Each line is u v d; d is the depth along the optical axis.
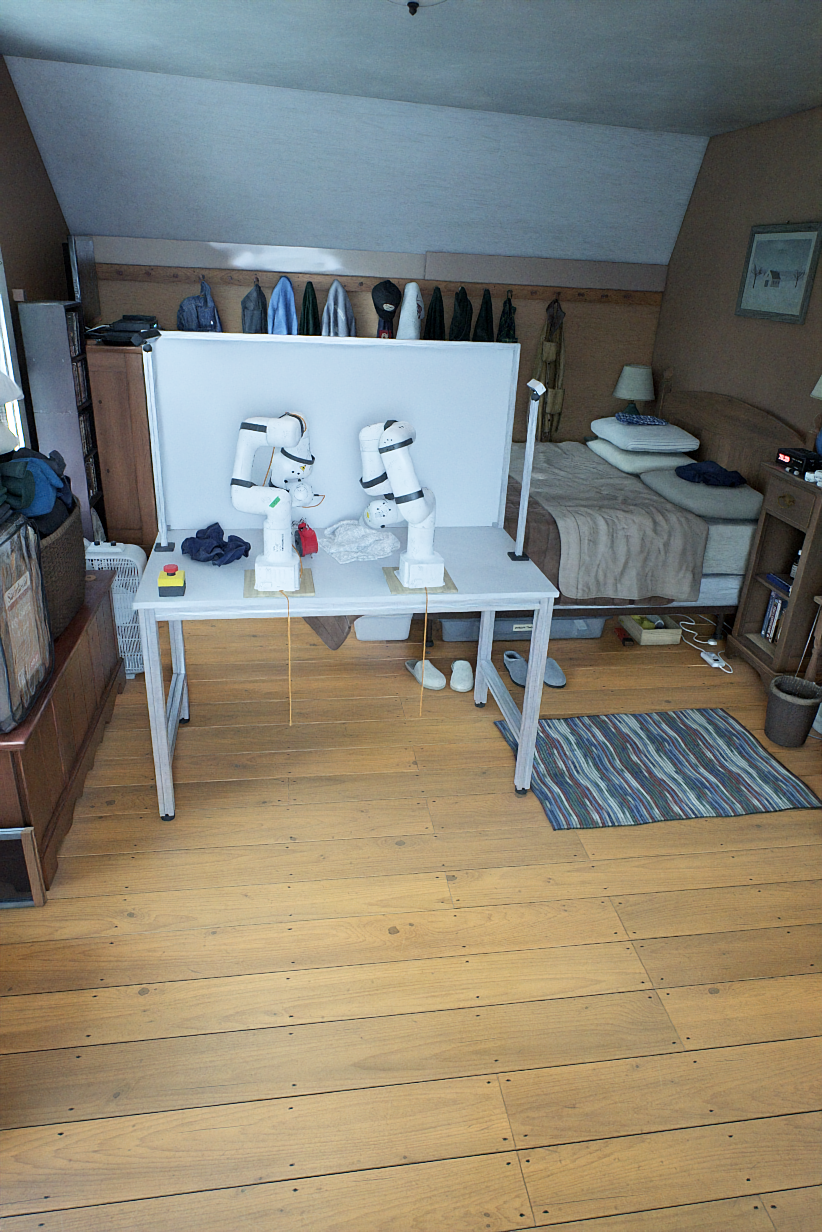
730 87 3.332
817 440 3.328
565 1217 1.517
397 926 2.158
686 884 2.362
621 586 3.569
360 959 2.050
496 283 4.942
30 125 3.806
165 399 2.583
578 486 4.014
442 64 3.208
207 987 1.949
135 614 3.361
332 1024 1.873
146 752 2.843
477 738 3.034
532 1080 1.769
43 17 2.843
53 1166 1.555
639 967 2.071
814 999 2.006
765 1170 1.615
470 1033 1.869
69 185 4.167
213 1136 1.622
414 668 3.448
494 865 2.395
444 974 2.020
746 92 3.406
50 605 2.428
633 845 2.511
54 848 2.266
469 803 2.665
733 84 3.278
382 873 2.341
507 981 2.010
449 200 4.535
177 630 2.864
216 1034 1.834
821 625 3.107
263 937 2.100
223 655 3.551
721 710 3.304
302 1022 1.874
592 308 5.118
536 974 2.034
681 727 3.170
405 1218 1.501
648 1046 1.860
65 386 3.607
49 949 2.030
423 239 4.737
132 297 4.683
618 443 4.390
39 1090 1.692
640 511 3.562
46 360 3.551
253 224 4.531
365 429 2.266
